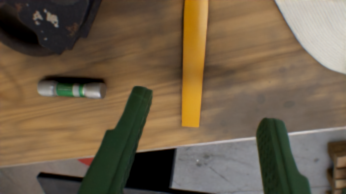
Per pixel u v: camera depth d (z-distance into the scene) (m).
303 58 0.154
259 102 0.178
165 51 0.162
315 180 1.552
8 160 0.262
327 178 1.505
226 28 0.148
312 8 0.132
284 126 0.126
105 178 0.086
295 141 1.372
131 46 0.163
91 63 0.175
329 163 1.445
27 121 0.220
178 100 0.186
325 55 0.147
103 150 0.094
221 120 0.193
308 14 0.134
